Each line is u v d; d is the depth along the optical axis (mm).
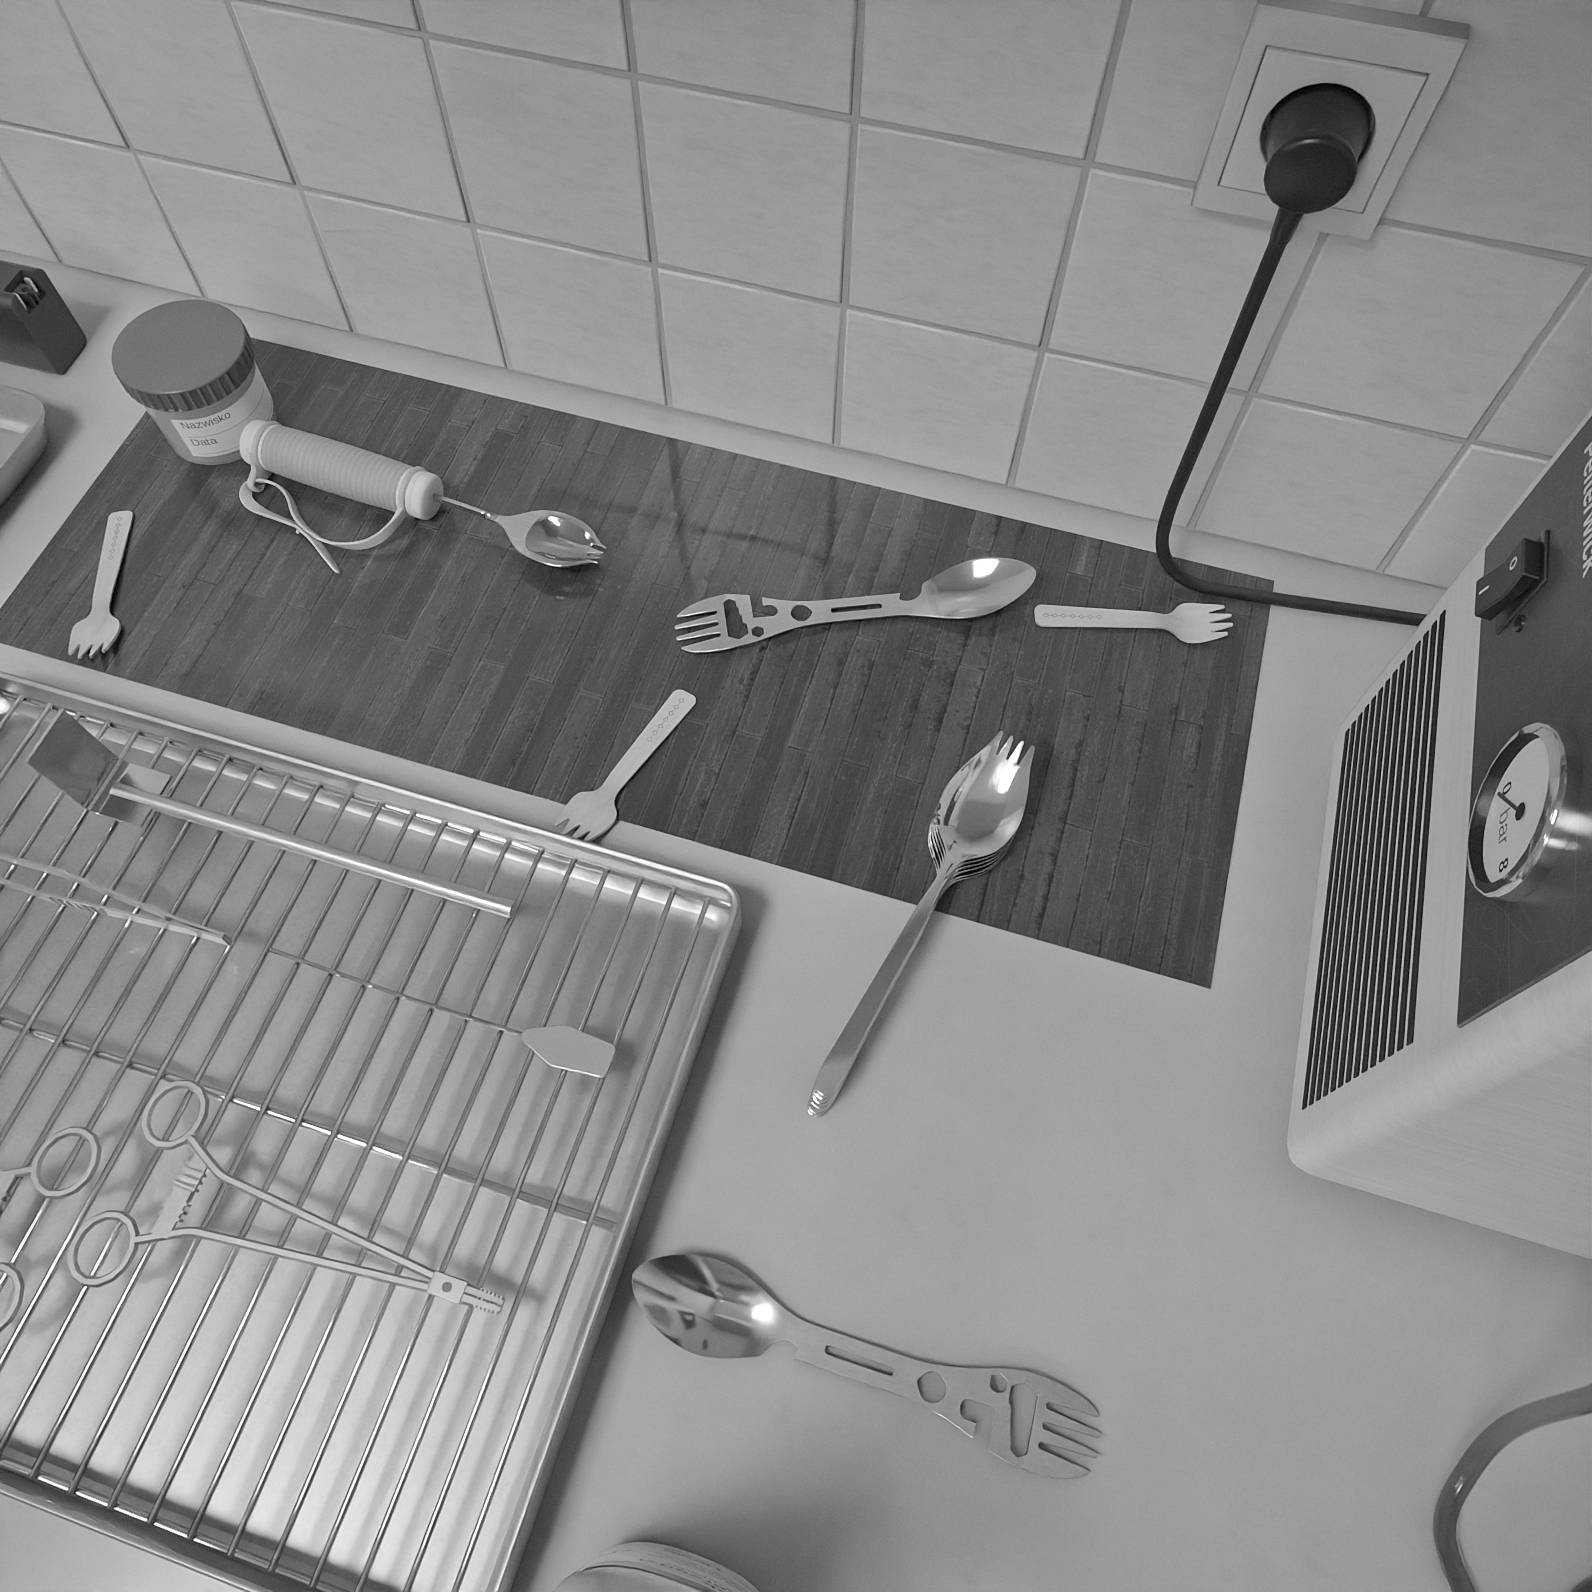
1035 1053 544
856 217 572
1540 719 376
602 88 554
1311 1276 501
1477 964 373
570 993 554
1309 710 626
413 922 570
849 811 599
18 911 552
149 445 709
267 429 679
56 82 649
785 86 527
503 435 712
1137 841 591
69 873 550
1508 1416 477
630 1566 374
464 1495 463
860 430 689
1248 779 608
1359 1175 476
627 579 664
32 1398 478
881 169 547
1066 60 482
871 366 647
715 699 629
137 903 543
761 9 502
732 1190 517
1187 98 481
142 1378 481
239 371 664
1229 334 565
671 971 559
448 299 699
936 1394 481
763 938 569
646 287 647
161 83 629
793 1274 502
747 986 559
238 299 754
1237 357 534
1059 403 630
